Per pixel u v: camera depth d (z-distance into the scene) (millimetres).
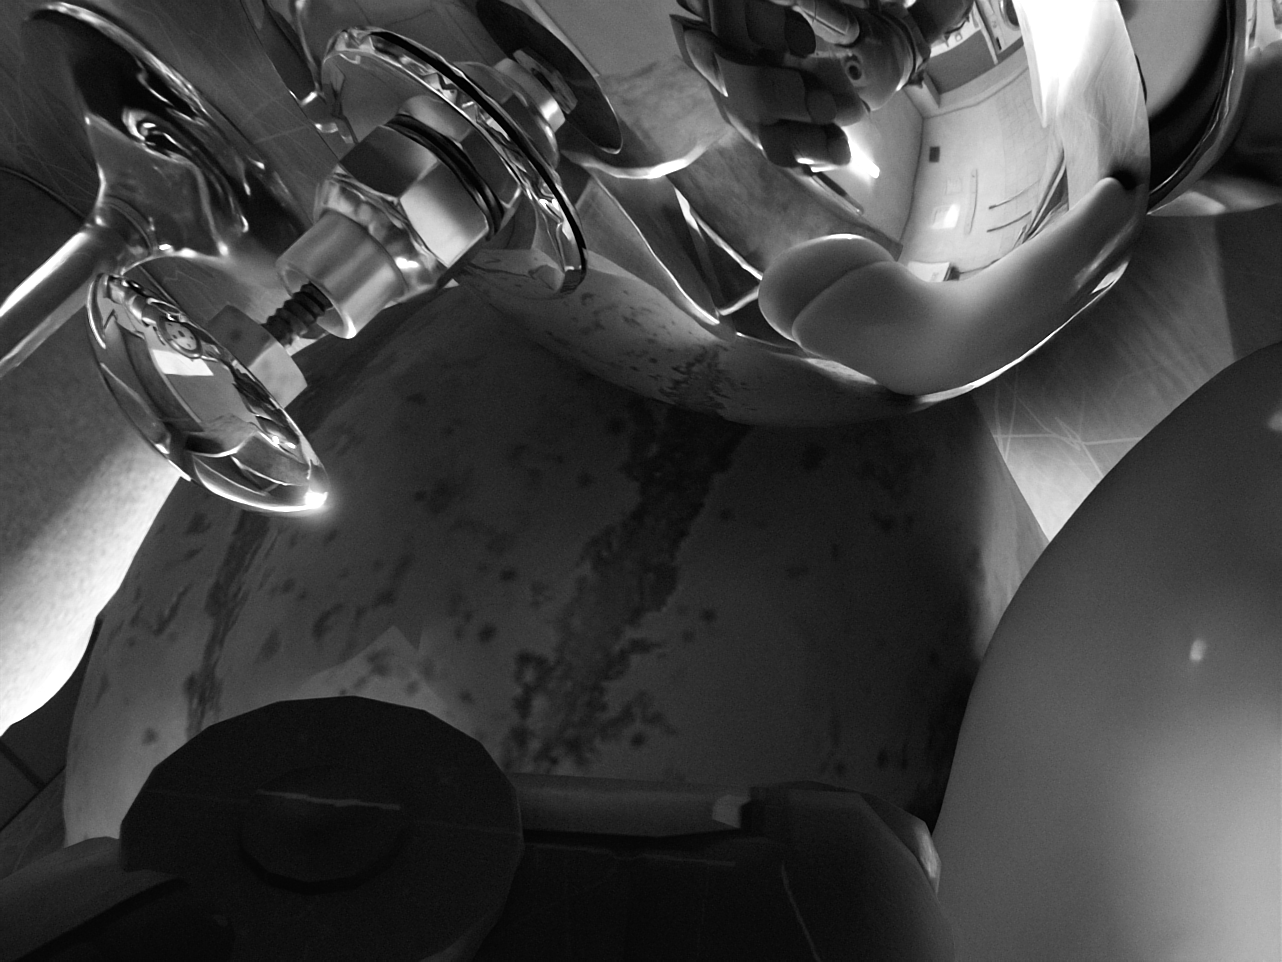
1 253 395
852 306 148
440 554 195
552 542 196
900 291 148
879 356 153
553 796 95
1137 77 145
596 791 96
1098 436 237
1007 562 217
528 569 195
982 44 138
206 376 141
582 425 201
